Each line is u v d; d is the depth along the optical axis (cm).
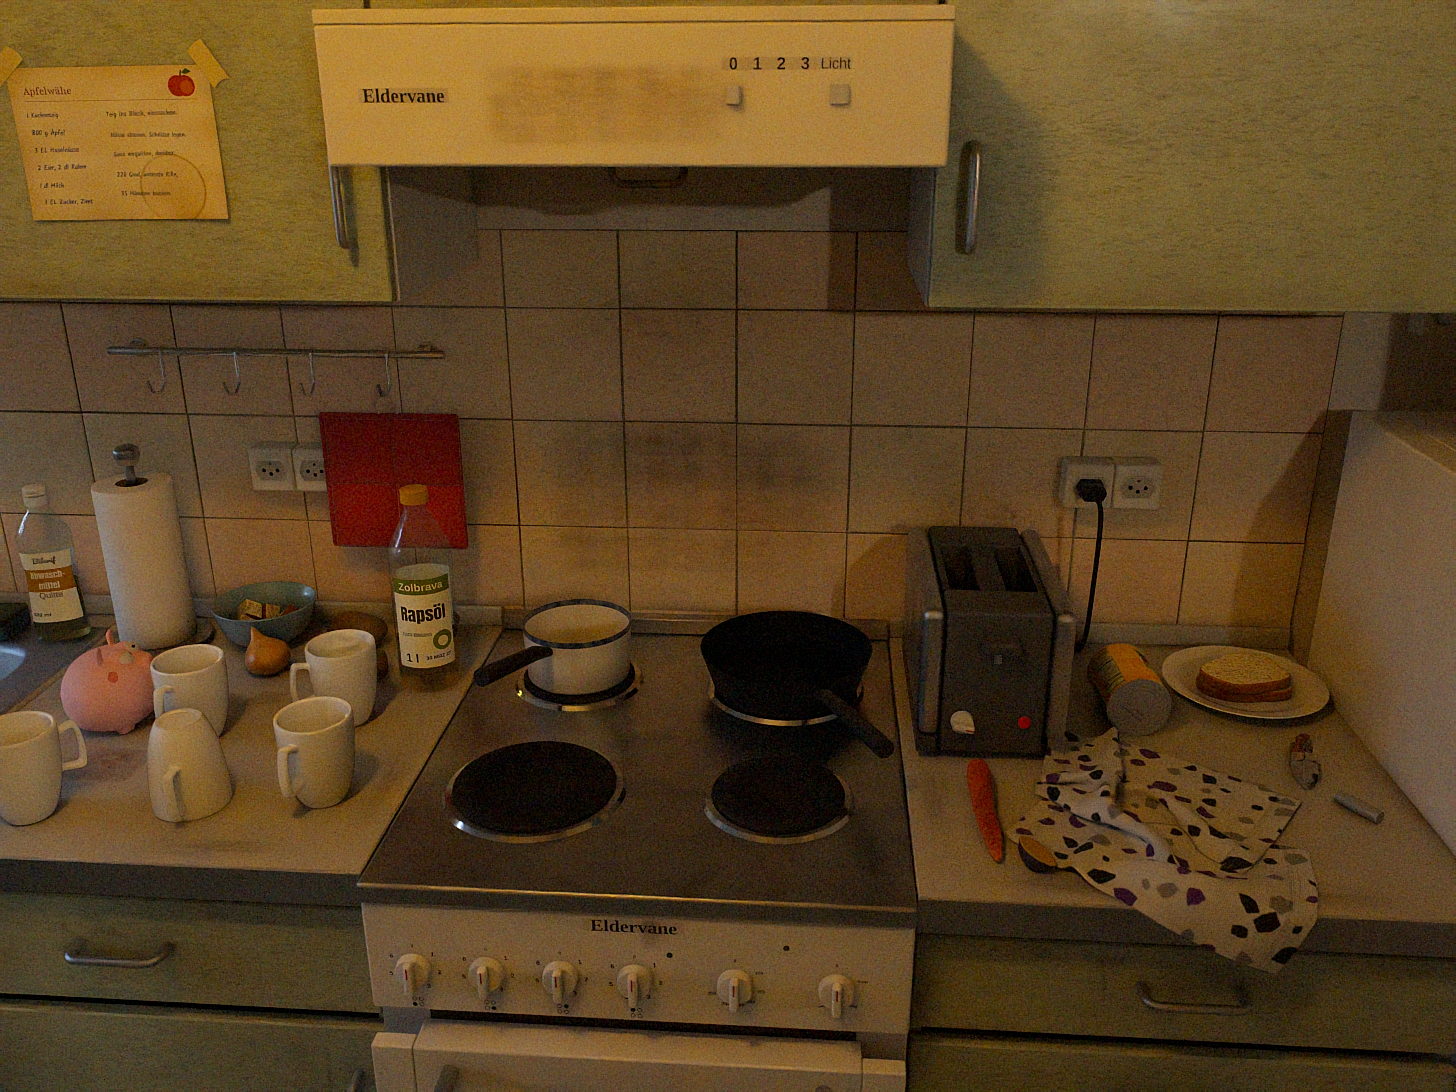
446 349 164.3
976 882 120.5
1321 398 157.8
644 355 162.5
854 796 135.0
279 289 128.7
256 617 171.7
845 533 169.2
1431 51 112.7
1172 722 150.2
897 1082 121.5
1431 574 130.7
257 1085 135.5
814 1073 121.9
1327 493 162.6
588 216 157.4
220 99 122.4
